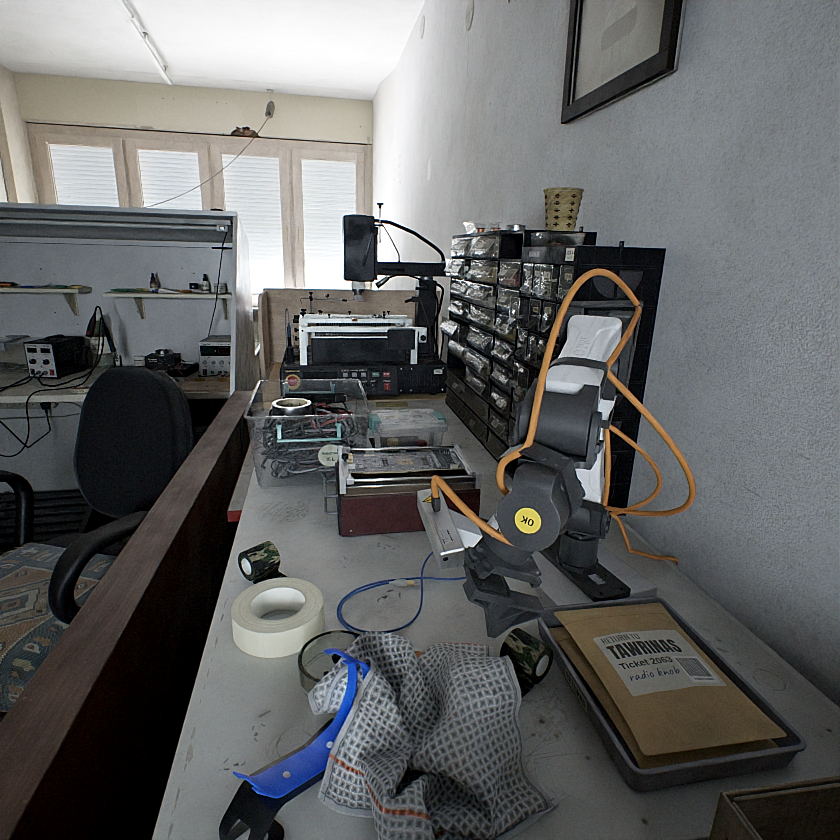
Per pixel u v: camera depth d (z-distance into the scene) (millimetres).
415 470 1088
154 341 2539
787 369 762
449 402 2024
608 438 763
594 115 1258
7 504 2472
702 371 930
